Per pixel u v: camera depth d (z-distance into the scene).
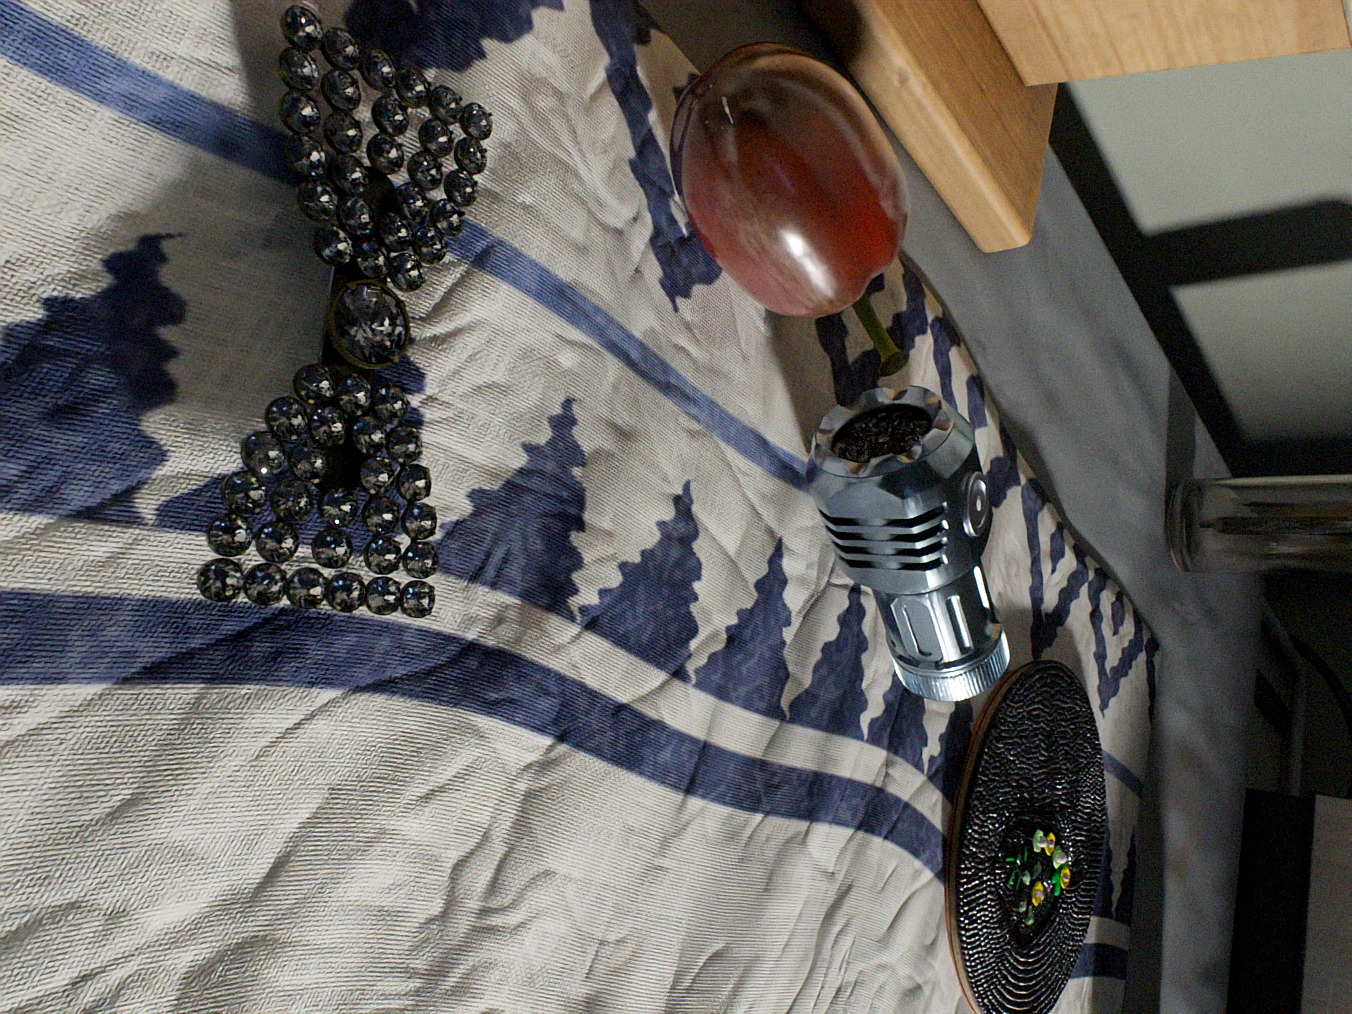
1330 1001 0.412
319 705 0.117
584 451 0.151
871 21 0.192
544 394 0.145
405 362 0.128
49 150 0.098
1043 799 0.268
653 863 0.161
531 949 0.142
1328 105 0.312
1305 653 0.553
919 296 0.228
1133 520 0.341
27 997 0.096
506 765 0.139
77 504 0.099
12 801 0.095
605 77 0.154
